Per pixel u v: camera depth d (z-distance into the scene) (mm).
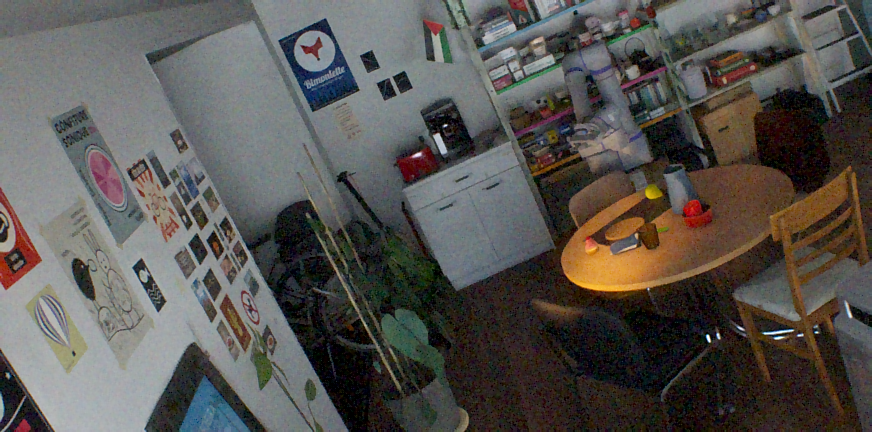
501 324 5239
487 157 5750
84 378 1946
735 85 5852
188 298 2759
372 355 5660
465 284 6048
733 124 5917
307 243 5258
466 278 6036
